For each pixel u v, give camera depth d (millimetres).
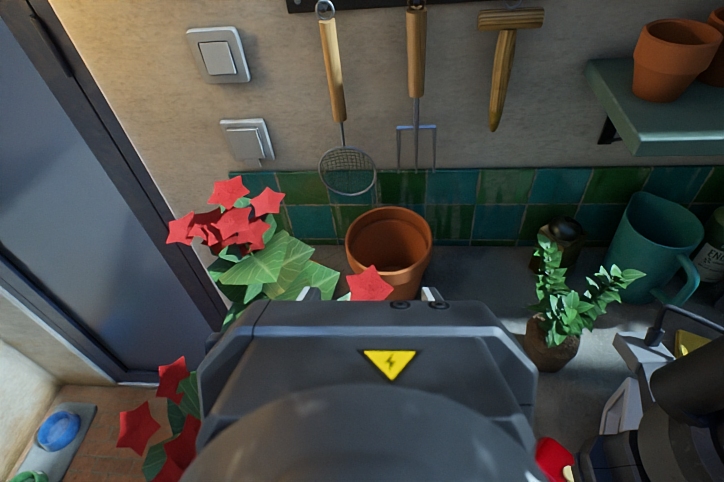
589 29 555
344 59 614
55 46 646
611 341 699
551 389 653
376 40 590
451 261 847
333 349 123
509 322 740
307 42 601
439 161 732
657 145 448
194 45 609
